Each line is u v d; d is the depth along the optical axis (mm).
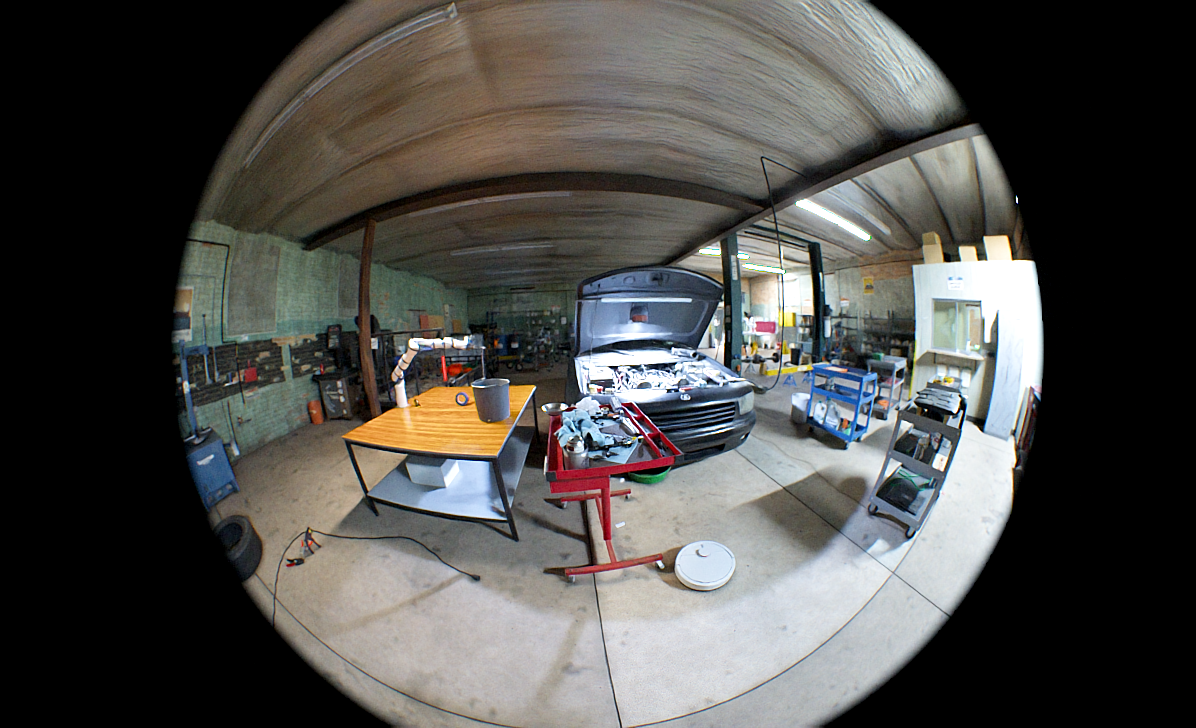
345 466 1546
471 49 607
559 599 861
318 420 2222
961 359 1066
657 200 3351
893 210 2255
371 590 492
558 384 5749
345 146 833
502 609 734
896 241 3084
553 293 11038
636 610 791
